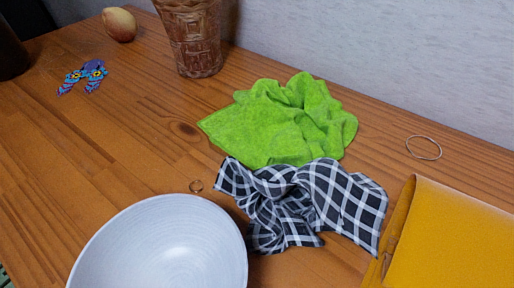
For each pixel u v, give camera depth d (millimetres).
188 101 480
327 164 299
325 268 284
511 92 350
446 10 341
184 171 374
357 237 265
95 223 324
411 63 406
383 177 360
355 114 447
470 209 265
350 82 492
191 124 439
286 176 316
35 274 286
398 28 388
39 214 334
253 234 302
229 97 485
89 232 316
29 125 446
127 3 814
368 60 445
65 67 566
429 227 253
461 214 261
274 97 414
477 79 365
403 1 364
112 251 257
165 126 437
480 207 269
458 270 232
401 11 372
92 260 237
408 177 360
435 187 284
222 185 308
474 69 360
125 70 553
